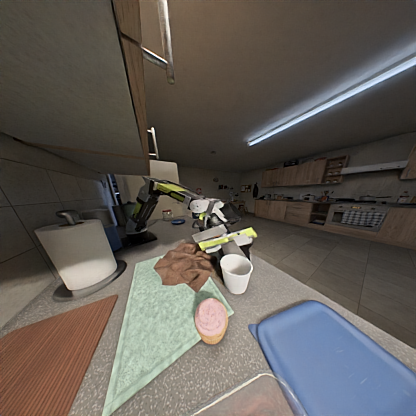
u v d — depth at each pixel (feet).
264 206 10.973
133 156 1.326
